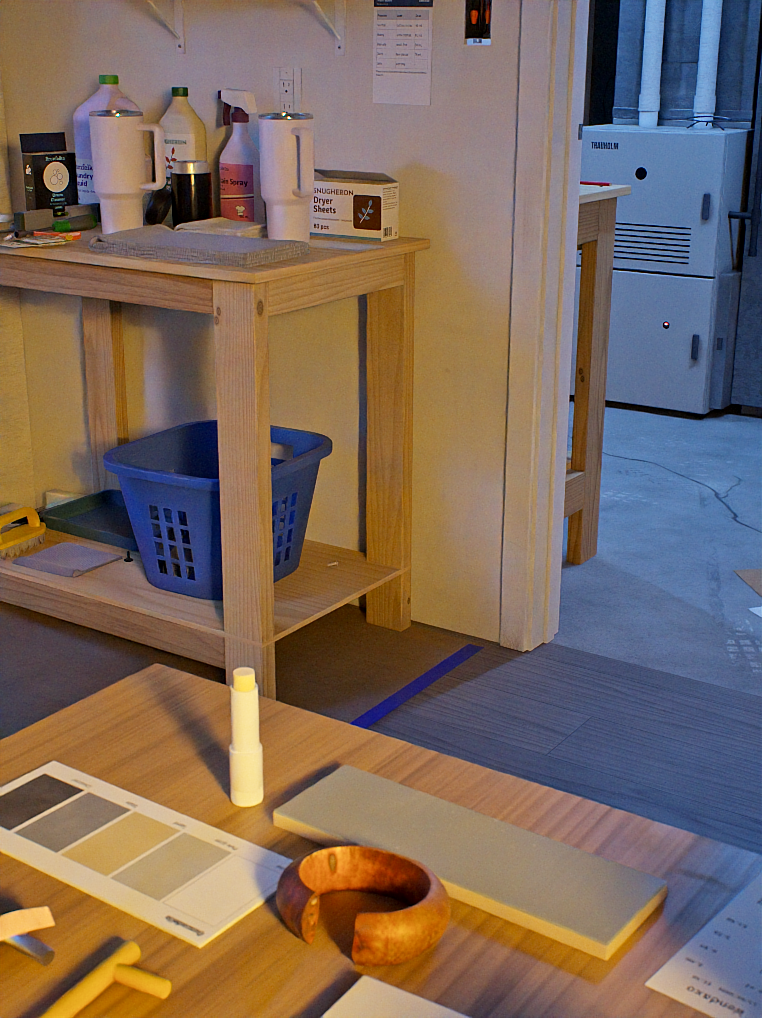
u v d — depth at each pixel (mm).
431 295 2744
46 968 643
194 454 2948
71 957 650
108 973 626
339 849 694
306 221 2595
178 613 2640
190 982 633
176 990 628
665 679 2706
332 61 2734
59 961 648
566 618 2993
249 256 2340
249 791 775
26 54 3180
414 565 2939
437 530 2882
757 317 4520
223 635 2562
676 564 3309
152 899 691
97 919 678
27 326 3410
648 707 2591
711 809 2246
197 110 2949
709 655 2814
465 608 2893
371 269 2588
